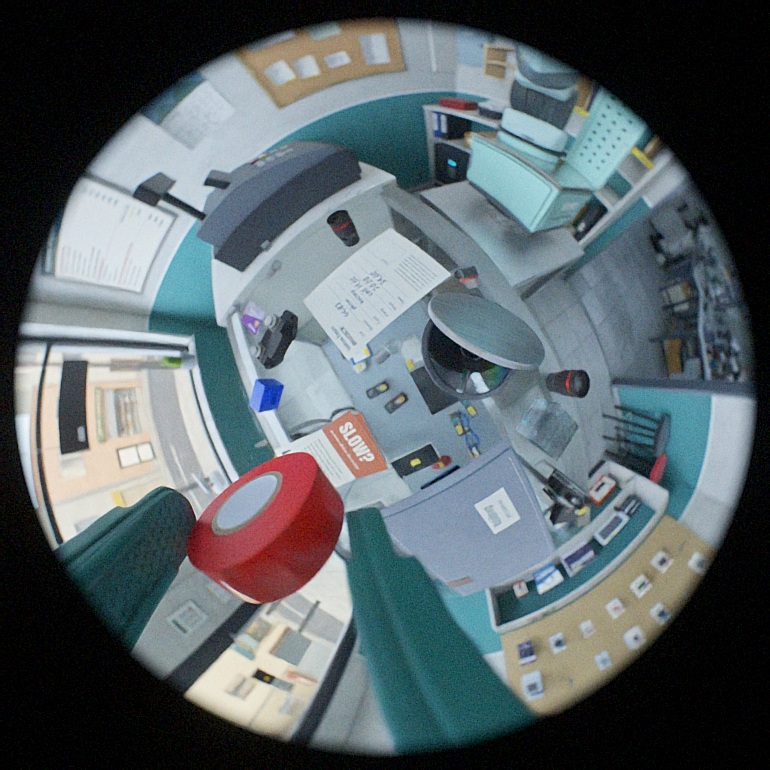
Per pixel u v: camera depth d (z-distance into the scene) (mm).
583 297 851
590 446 897
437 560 231
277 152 146
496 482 209
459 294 200
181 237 396
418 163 759
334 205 272
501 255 332
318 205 281
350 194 264
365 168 251
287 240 299
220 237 203
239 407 1250
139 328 466
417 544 237
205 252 638
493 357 124
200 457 1950
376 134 422
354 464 278
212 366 1133
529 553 192
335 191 261
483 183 230
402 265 253
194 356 947
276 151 144
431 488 251
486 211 316
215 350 1220
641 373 658
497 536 208
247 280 327
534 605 355
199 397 957
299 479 52
